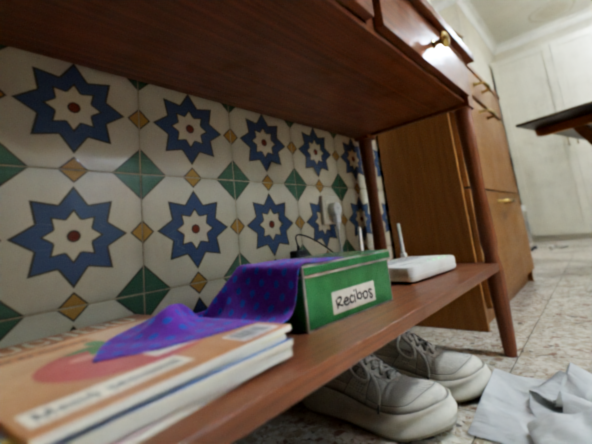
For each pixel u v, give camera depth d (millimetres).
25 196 462
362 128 1002
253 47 526
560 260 2211
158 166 613
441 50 748
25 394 225
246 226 736
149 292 559
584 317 1021
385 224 1202
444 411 526
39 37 448
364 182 1150
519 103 3868
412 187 1159
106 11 415
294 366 302
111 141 560
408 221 1162
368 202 1072
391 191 1210
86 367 268
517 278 1318
